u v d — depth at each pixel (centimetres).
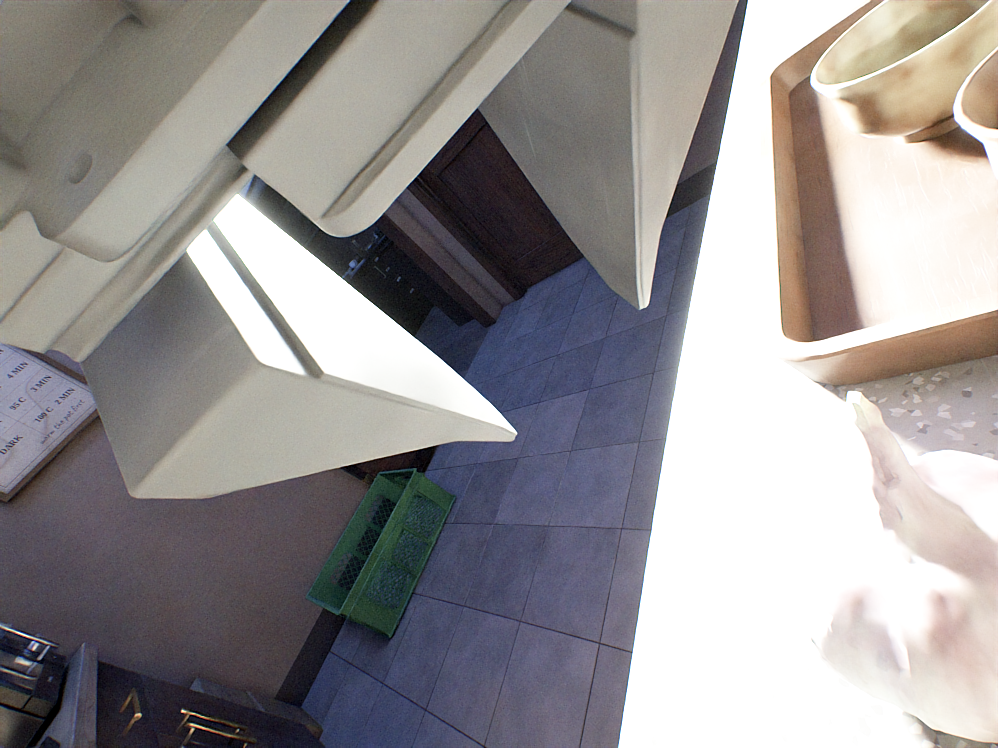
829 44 28.1
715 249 25.8
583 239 10.5
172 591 172.7
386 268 458.9
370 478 222.8
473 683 134.1
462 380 11.4
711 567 14.9
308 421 5.8
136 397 5.2
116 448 5.1
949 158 17.7
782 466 15.4
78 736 76.1
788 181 22.9
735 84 38.5
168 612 170.7
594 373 188.2
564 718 108.5
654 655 14.6
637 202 7.6
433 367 10.0
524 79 7.4
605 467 149.0
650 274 10.0
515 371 243.6
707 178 207.5
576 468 158.9
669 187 7.8
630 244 8.8
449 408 8.3
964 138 17.7
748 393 18.1
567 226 10.7
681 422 19.6
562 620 125.0
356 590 170.2
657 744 13.1
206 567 180.6
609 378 178.0
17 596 147.7
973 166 16.7
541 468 173.4
